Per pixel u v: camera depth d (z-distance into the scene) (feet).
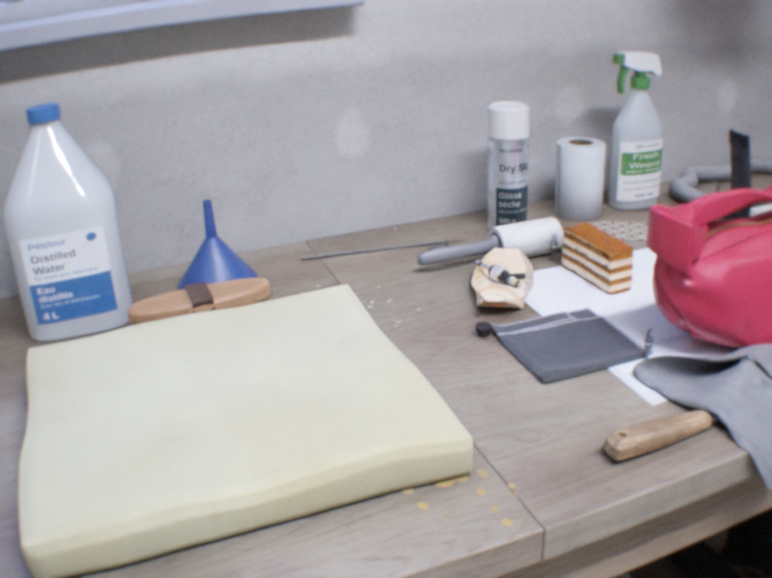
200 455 2.214
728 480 2.340
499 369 2.870
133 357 2.755
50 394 2.518
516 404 2.655
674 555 4.520
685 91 4.762
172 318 2.990
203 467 2.155
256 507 2.077
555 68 4.366
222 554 2.041
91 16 3.239
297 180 4.078
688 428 2.376
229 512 2.048
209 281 3.518
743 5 4.675
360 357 2.672
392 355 2.665
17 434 2.574
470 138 4.346
